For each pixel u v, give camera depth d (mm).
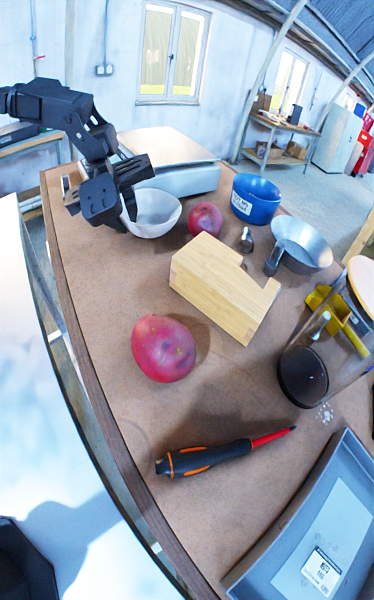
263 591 139
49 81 209
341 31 1839
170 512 196
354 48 2160
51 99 194
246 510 204
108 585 157
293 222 519
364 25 1674
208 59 2083
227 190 638
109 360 294
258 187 593
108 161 293
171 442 246
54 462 242
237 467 236
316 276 472
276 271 456
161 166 456
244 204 515
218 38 1920
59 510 204
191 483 220
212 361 318
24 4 796
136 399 270
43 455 243
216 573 156
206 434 257
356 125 3725
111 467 917
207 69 2178
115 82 1786
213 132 2909
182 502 205
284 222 516
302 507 203
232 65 2274
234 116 2891
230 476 229
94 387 268
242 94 2678
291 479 229
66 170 602
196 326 349
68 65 1243
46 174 580
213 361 319
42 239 1745
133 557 189
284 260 455
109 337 314
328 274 486
